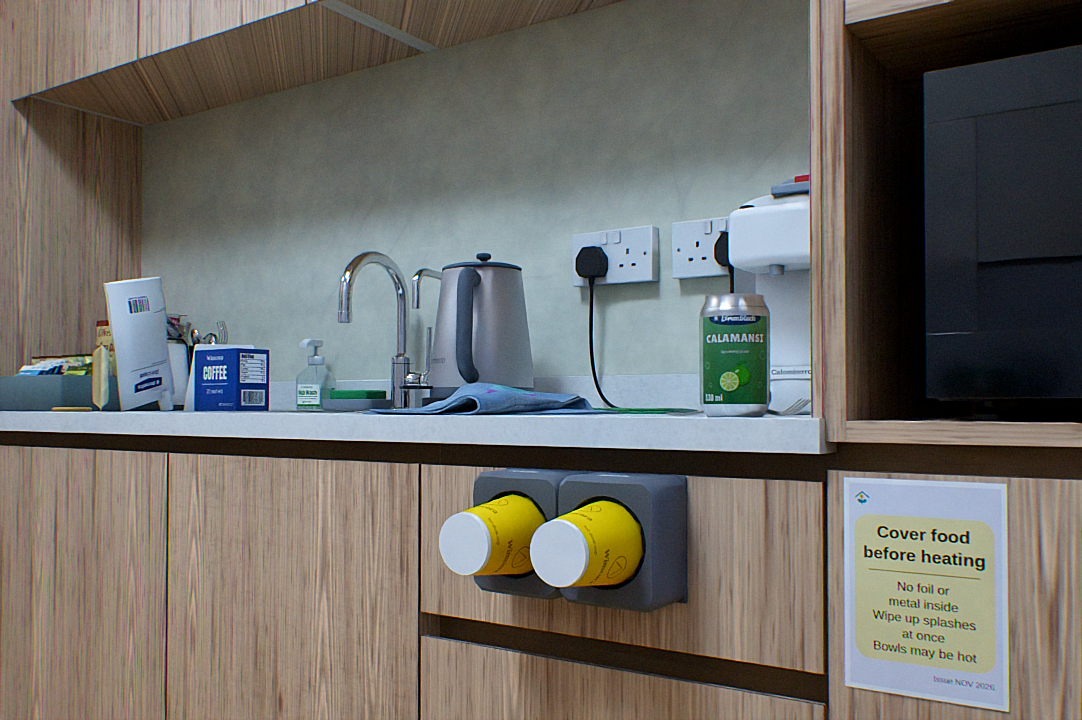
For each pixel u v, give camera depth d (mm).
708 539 910
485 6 1649
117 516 1431
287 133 2075
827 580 848
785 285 1179
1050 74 768
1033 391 771
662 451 978
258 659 1255
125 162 2326
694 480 919
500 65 1763
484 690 1052
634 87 1609
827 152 855
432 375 1503
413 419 1098
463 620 1114
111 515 1440
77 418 1470
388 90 1915
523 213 1729
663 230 1574
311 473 1207
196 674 1324
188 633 1335
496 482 967
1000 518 771
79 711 1477
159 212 2320
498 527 890
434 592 1093
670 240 1567
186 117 2269
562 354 1678
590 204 1652
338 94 1992
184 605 1341
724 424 889
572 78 1677
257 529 1260
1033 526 759
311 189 2031
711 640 907
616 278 1590
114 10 1892
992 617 773
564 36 1687
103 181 2279
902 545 812
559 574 830
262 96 2122
